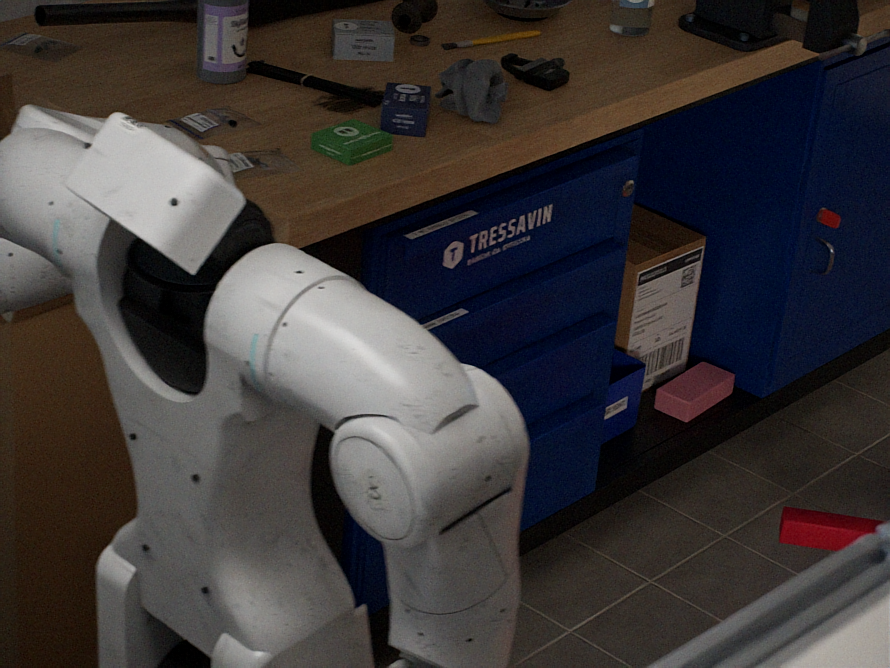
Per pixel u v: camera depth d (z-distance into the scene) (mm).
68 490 2619
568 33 3120
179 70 2863
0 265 1893
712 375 3637
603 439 3468
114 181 1426
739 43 3104
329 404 1373
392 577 1453
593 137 2874
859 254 3710
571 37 3105
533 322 3012
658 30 3163
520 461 1392
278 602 1592
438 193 2662
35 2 3062
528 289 2921
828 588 645
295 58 2938
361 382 1356
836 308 3725
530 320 3004
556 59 2961
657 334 3602
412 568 1418
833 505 3669
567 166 2938
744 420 3639
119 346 1541
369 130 2670
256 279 1421
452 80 2799
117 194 1419
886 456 3834
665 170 3648
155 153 1417
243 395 1445
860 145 3554
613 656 3227
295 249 1459
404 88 2760
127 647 1695
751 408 3641
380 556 2951
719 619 3336
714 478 3717
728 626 616
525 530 3233
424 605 1440
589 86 2932
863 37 3042
